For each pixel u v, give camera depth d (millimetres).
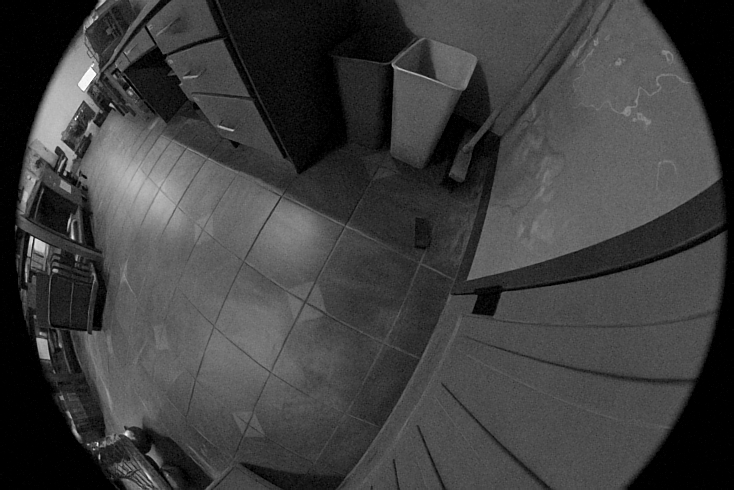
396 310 640
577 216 213
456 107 739
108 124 1281
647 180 83
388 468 322
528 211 371
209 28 198
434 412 359
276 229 715
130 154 909
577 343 147
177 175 803
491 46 432
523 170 451
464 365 374
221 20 199
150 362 512
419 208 743
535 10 233
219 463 393
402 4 421
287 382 562
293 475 426
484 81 567
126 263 651
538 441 109
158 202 757
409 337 614
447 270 678
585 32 148
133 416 352
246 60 308
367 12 488
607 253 139
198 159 827
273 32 313
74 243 374
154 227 714
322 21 410
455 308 561
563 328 182
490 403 232
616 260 122
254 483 341
